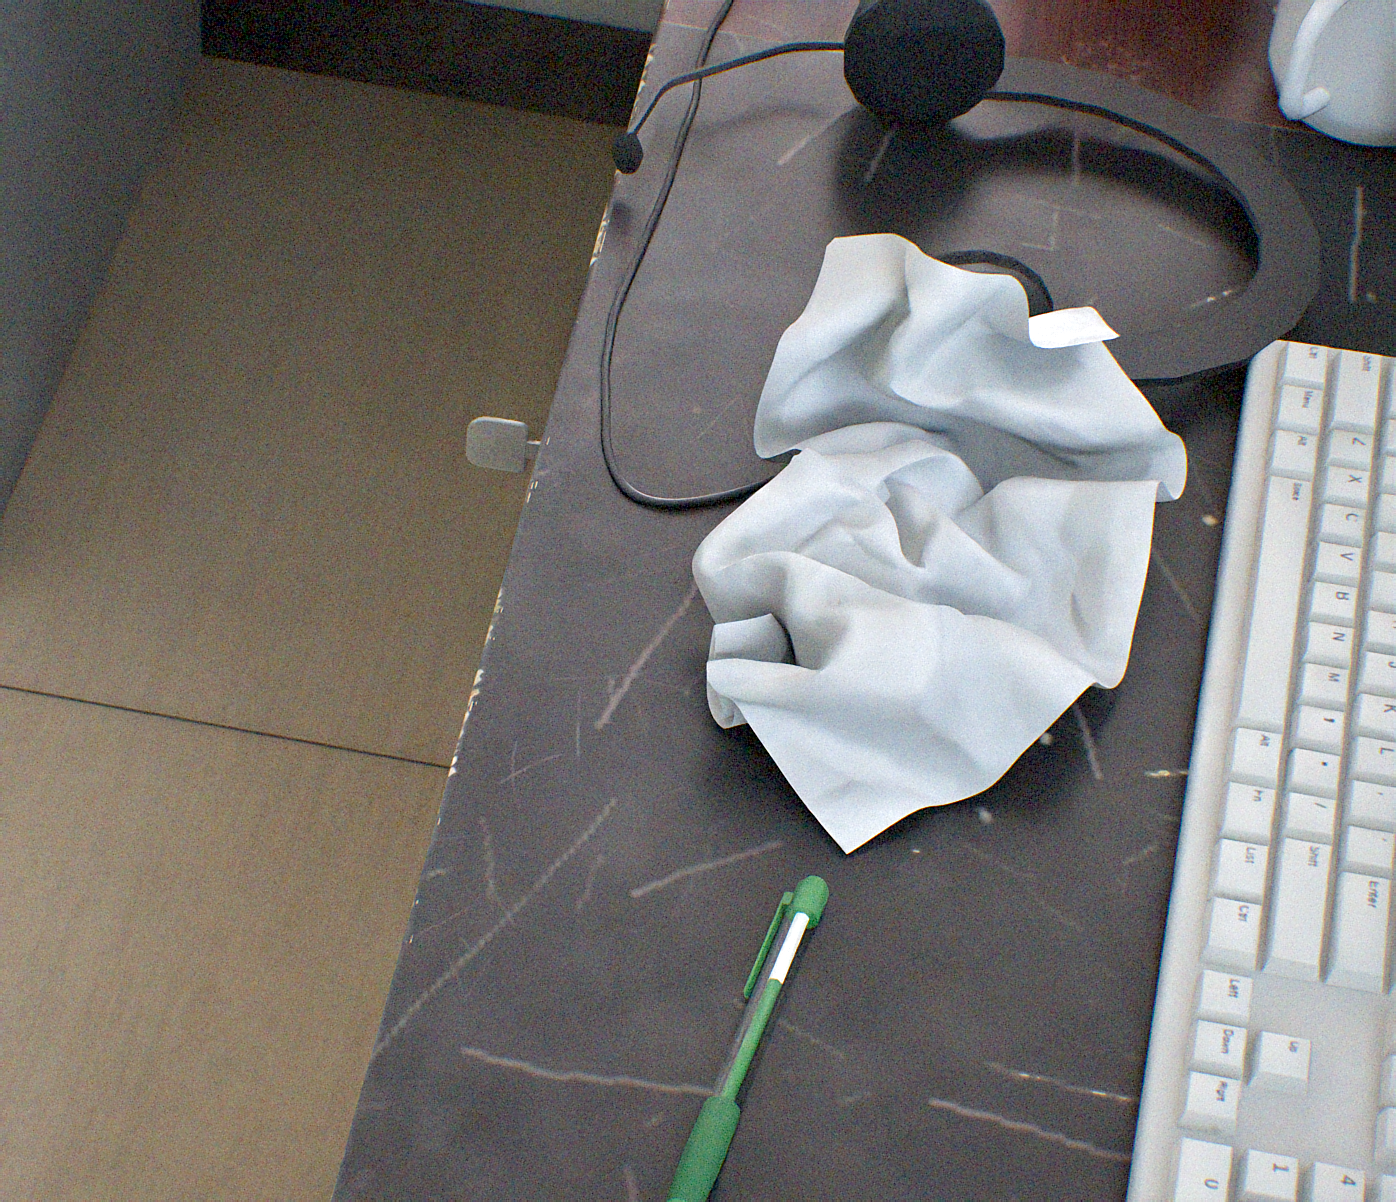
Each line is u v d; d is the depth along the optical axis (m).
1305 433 1.132
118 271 2.267
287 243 2.302
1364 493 1.107
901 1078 0.958
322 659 2.045
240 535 2.110
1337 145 1.271
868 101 1.240
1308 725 1.035
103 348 2.215
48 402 2.163
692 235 1.202
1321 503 1.110
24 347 2.078
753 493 1.115
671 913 0.991
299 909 1.913
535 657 1.056
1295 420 1.131
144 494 2.127
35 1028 1.841
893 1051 0.964
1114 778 1.043
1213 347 1.161
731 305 1.178
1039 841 1.023
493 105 2.425
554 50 2.378
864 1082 0.956
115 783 1.964
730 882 1.001
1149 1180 0.925
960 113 1.247
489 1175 0.923
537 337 2.260
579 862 1.001
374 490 2.147
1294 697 1.051
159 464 2.146
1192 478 1.139
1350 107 1.253
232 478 2.143
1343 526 1.096
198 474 2.143
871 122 1.255
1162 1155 0.931
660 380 1.148
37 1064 1.825
